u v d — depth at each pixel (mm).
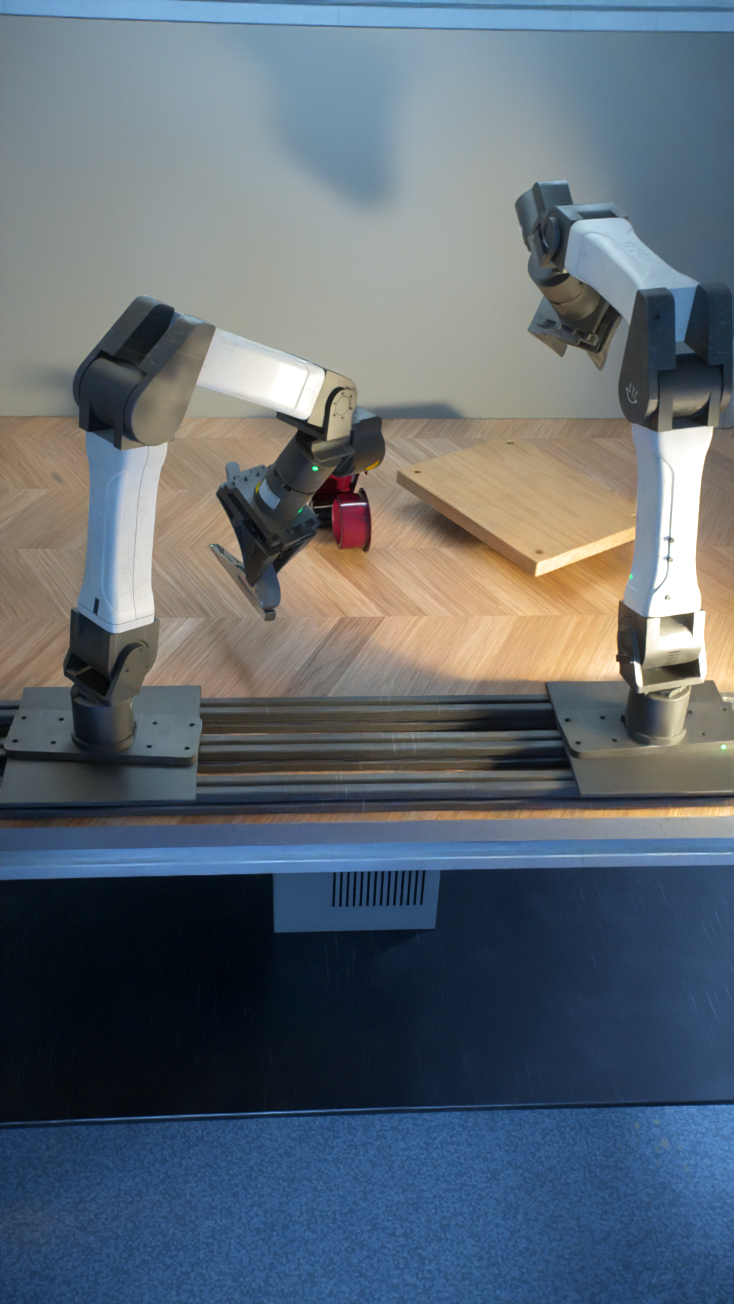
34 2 944
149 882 2083
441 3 969
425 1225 1887
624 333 2147
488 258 2064
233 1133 1996
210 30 1861
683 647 1402
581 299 1565
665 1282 1836
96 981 1919
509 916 2050
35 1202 1898
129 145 1938
